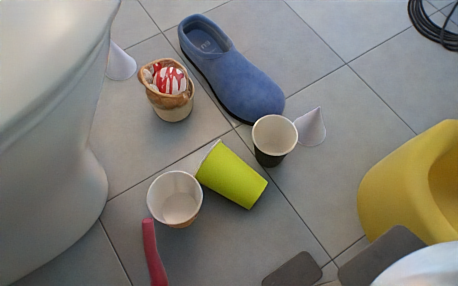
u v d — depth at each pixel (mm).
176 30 835
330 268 601
